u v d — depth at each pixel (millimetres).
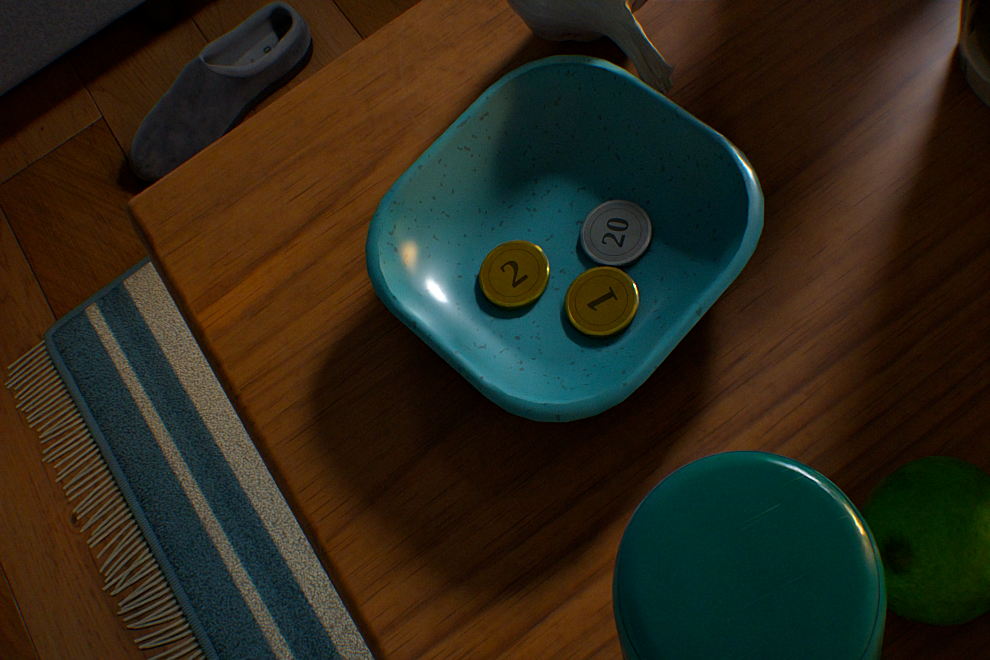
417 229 461
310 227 488
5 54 1559
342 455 440
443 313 447
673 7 506
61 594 1381
